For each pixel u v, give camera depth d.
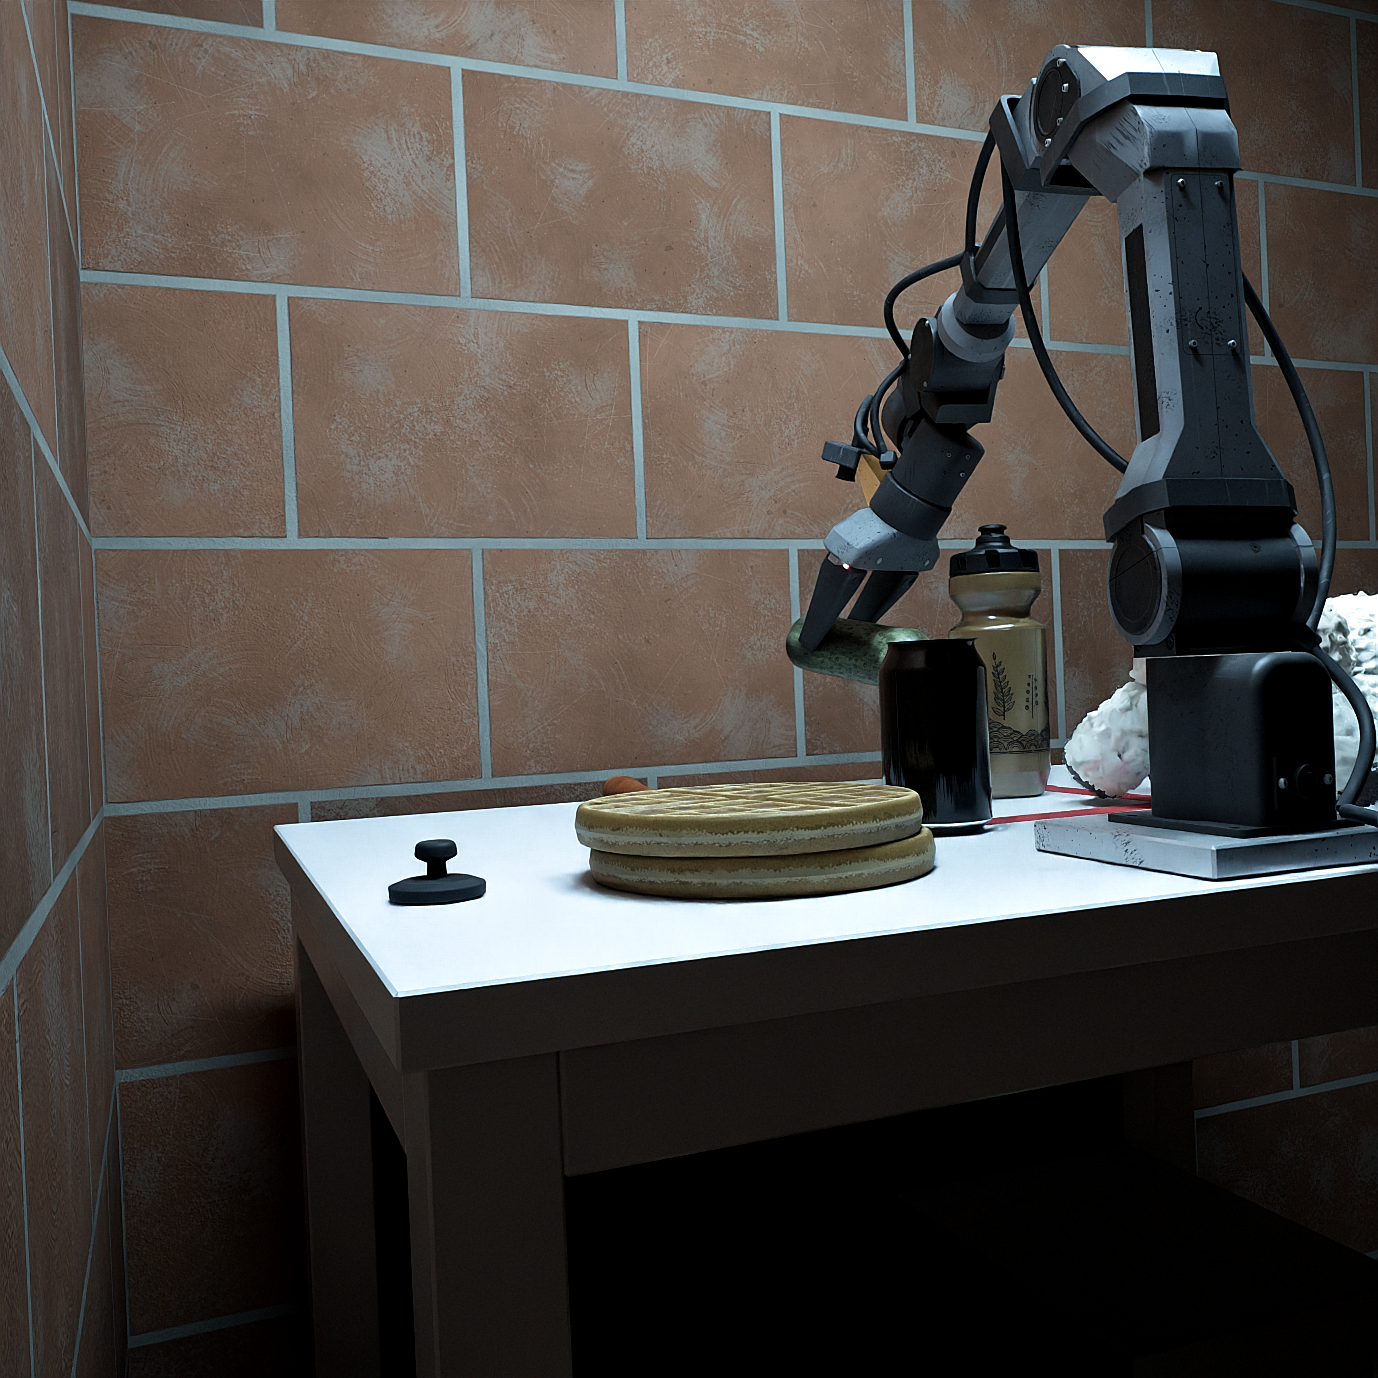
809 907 0.555
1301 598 0.636
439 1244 0.444
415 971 0.461
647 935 0.509
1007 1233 0.994
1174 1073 1.264
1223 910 0.560
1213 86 0.671
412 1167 0.474
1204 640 0.636
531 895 0.619
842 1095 0.502
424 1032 0.433
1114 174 0.678
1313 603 0.638
